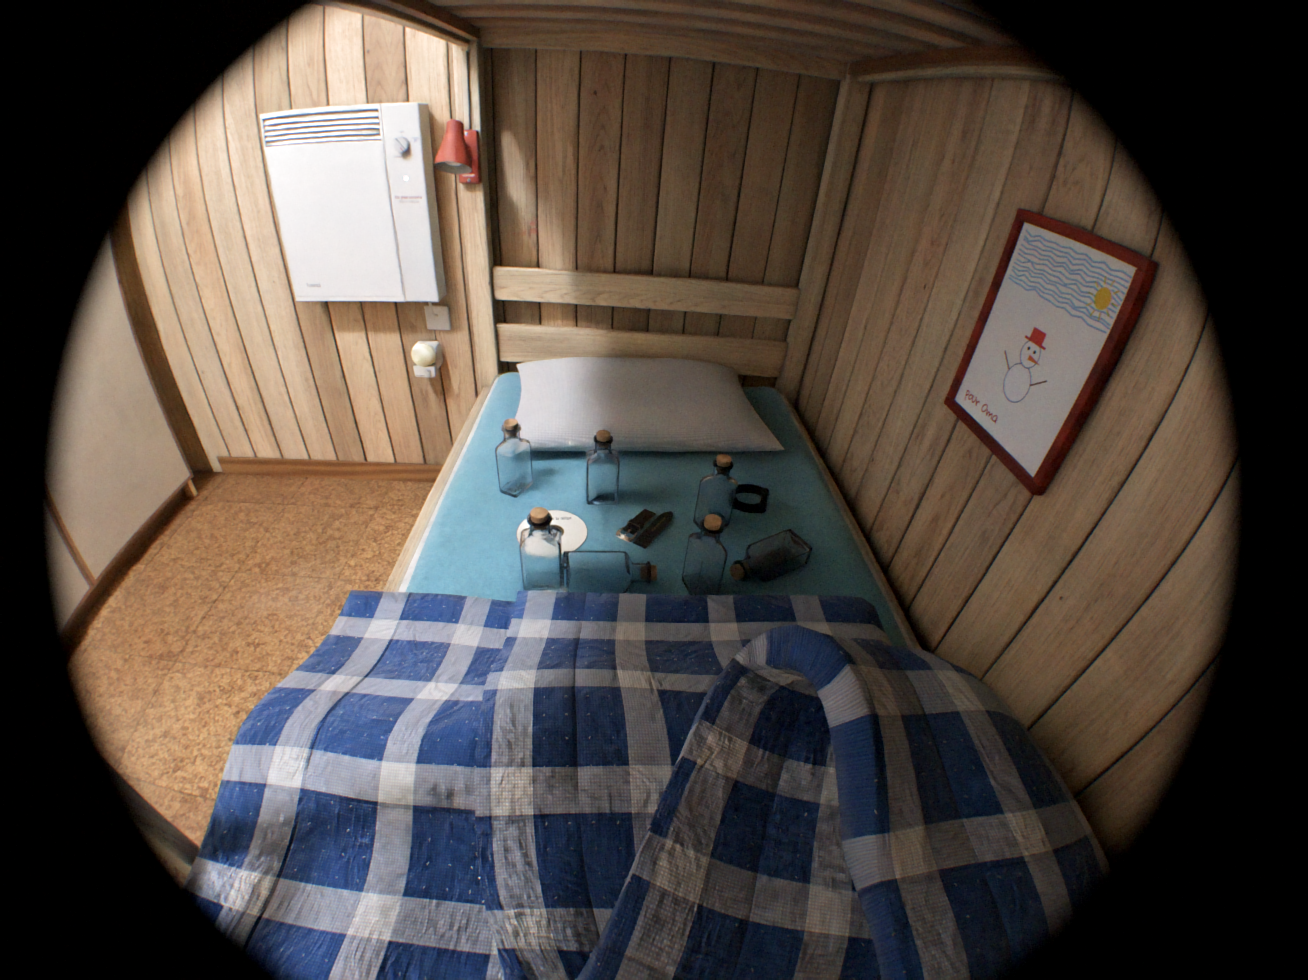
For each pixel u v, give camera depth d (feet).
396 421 5.134
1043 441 1.911
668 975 0.944
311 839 1.304
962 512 2.481
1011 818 1.205
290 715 1.588
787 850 1.214
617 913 1.016
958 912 1.013
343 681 1.828
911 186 2.911
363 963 1.056
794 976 0.964
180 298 4.236
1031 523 2.005
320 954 1.051
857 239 3.654
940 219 2.636
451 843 1.343
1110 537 1.618
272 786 1.388
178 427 5.052
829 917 1.071
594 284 4.218
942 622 2.570
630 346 4.548
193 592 4.089
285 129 3.303
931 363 2.751
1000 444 2.160
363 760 1.483
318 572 4.426
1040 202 1.910
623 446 3.421
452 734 1.564
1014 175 2.048
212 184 3.682
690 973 0.951
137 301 4.196
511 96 3.516
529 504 3.071
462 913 1.213
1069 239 1.738
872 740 1.254
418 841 1.338
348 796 1.401
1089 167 1.616
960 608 2.443
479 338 4.401
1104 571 1.635
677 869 1.120
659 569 2.723
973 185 2.341
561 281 4.195
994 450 2.167
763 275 4.383
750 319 4.610
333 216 3.690
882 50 2.647
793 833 1.254
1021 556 2.053
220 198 3.761
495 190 3.918
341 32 3.132
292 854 1.264
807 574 2.775
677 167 3.857
